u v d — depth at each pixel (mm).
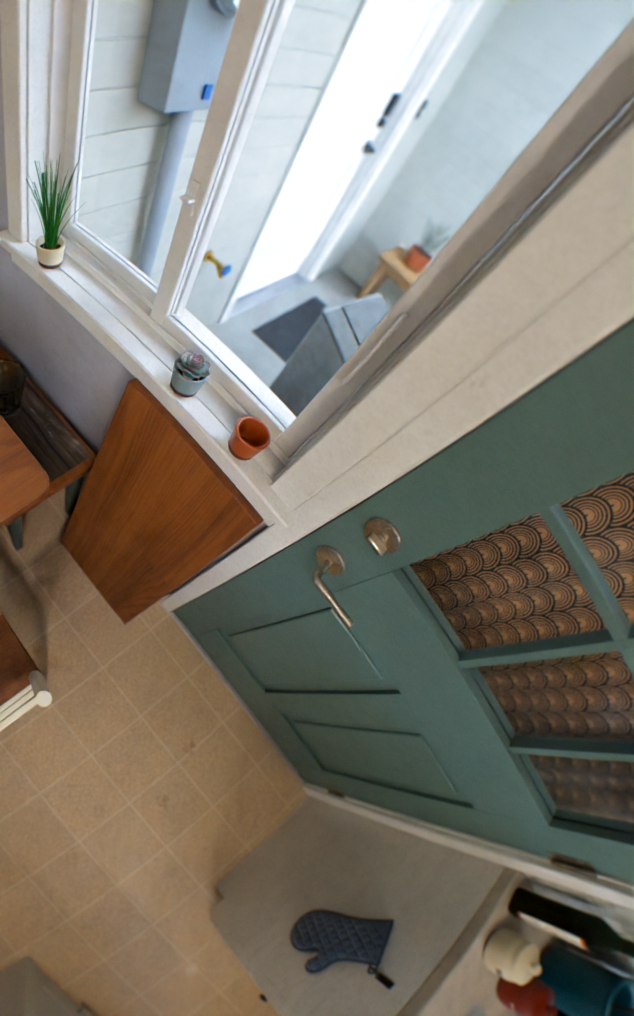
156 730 1463
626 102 128
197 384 718
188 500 916
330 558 700
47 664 1511
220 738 1467
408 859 811
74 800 1364
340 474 568
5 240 887
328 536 688
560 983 406
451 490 435
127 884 1273
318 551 723
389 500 534
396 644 663
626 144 125
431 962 527
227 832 1353
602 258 175
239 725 1486
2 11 432
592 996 348
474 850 654
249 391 728
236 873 1274
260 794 1405
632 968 343
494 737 527
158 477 960
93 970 1150
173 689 1515
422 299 373
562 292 213
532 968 402
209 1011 1100
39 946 1171
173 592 1473
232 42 322
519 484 349
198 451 825
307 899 941
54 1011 972
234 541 861
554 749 427
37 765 1395
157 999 1116
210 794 1398
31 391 1335
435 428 397
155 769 1418
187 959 1178
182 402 765
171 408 843
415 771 783
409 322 404
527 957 419
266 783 1419
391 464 479
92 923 1215
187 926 1225
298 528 717
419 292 371
